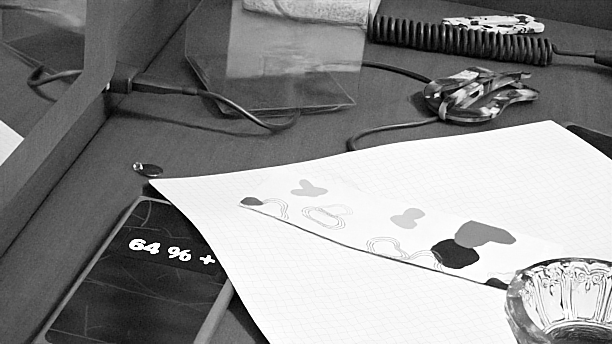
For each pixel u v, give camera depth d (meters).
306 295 0.640
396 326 0.628
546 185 0.766
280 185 0.740
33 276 0.633
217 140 0.786
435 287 0.663
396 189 0.751
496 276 0.678
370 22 0.944
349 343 0.610
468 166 0.776
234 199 0.714
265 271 0.648
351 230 0.704
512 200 0.751
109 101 0.802
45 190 0.705
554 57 0.970
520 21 1.012
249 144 0.786
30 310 0.607
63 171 0.732
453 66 0.931
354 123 0.828
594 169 0.782
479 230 0.719
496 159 0.787
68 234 0.672
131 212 0.680
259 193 0.727
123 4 0.792
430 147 0.794
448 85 0.869
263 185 0.738
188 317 0.600
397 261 0.682
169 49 0.903
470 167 0.776
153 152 0.764
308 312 0.628
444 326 0.632
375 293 0.652
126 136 0.778
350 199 0.735
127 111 0.809
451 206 0.739
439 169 0.768
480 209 0.739
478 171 0.773
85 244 0.665
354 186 0.750
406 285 0.662
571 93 0.911
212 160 0.763
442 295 0.657
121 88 0.778
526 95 0.869
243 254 0.654
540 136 0.819
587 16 1.041
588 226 0.734
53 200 0.701
